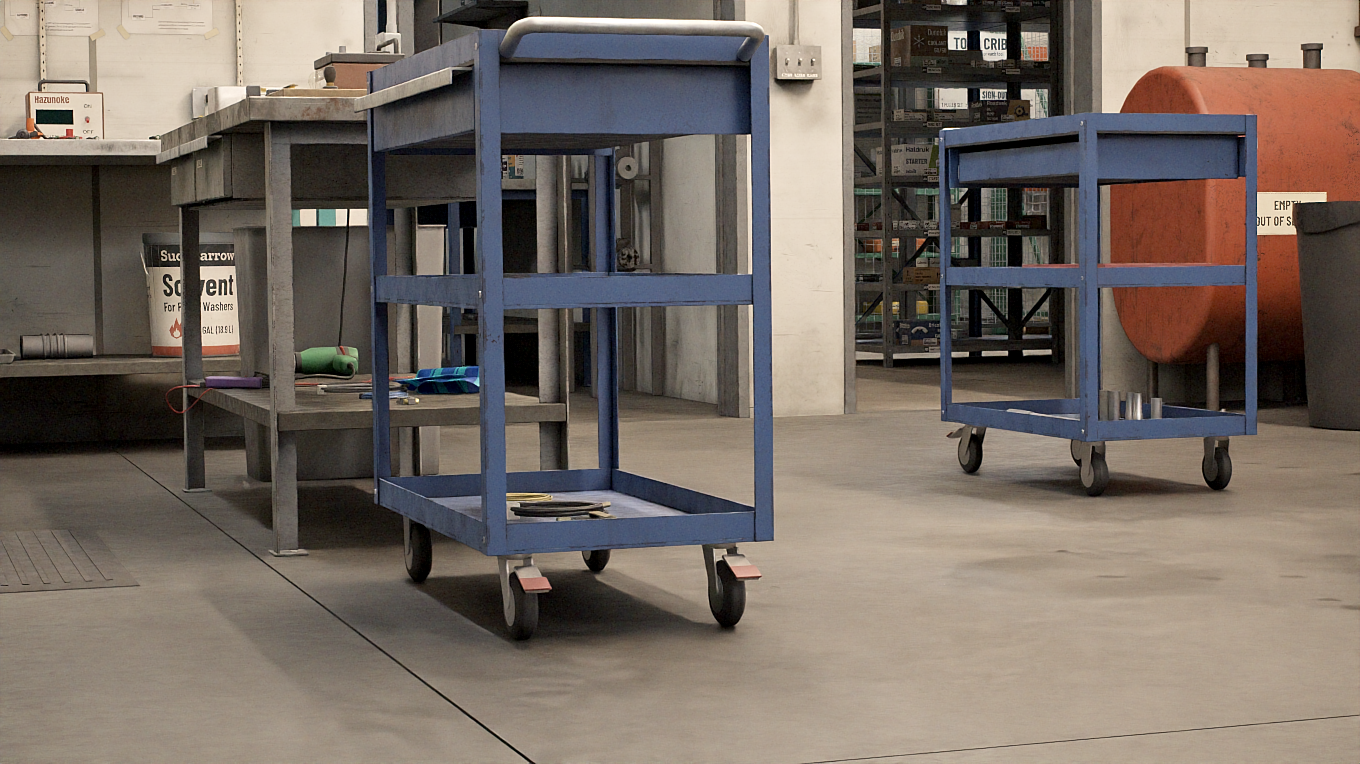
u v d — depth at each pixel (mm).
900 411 8332
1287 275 7942
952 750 2672
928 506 5226
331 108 4465
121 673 3232
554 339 4689
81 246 7372
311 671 3232
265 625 3642
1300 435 7061
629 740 2749
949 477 5888
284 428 4480
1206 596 3826
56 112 7118
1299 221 7302
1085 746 2684
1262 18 8684
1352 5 8805
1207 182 7840
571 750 2697
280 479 4527
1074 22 8575
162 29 7417
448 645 3435
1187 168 5398
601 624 3614
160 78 7425
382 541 4702
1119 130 5304
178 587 4075
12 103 7285
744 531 3545
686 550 4503
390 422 4545
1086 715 2862
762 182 3524
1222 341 8004
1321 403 7296
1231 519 4904
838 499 5397
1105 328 8536
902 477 5903
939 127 11472
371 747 2726
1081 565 4220
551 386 4691
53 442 7368
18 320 7321
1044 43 15850
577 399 9246
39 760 2673
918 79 11831
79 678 3196
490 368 3404
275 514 4495
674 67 3507
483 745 2730
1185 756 2624
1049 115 14152
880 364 11809
